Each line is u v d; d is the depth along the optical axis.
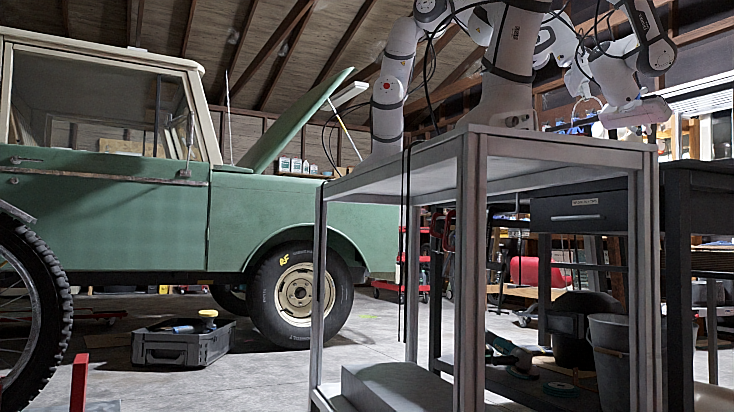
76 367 1.263
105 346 3.191
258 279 3.129
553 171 1.271
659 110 1.466
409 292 2.060
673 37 4.632
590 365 1.970
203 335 2.691
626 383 1.403
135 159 2.820
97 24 5.826
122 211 2.779
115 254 2.754
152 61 2.894
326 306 3.368
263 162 3.237
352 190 1.555
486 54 1.153
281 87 7.366
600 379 1.486
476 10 1.201
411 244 2.069
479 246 0.886
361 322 4.464
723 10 4.335
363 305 5.714
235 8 5.786
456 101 7.715
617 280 2.286
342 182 1.642
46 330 1.264
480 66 7.238
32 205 2.602
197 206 2.950
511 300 6.368
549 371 1.965
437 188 1.771
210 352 2.761
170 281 3.304
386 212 3.491
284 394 2.292
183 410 2.046
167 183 2.886
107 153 2.767
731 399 1.624
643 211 1.011
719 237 4.257
